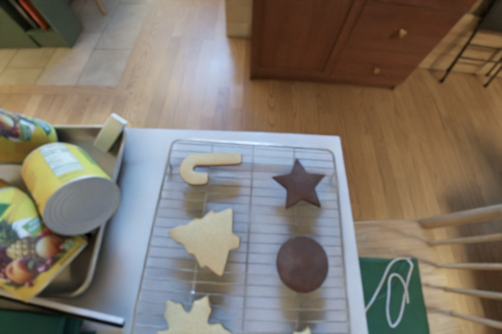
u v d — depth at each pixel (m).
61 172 0.208
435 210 1.112
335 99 1.378
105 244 0.269
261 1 0.917
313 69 1.290
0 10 1.159
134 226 0.281
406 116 1.364
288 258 0.253
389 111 1.371
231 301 0.253
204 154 0.301
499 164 1.263
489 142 1.329
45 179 0.203
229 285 0.260
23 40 1.355
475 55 1.463
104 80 1.330
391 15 0.953
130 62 1.405
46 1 1.207
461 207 1.128
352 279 0.271
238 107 1.301
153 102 1.280
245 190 0.312
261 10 0.955
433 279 0.554
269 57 1.214
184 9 1.679
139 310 0.242
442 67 1.561
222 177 0.297
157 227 0.283
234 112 1.284
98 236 0.250
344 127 1.292
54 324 0.215
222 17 1.660
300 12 0.967
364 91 1.427
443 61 1.517
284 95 1.363
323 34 1.070
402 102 1.412
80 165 0.225
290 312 0.252
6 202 0.190
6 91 1.254
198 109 1.278
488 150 1.302
